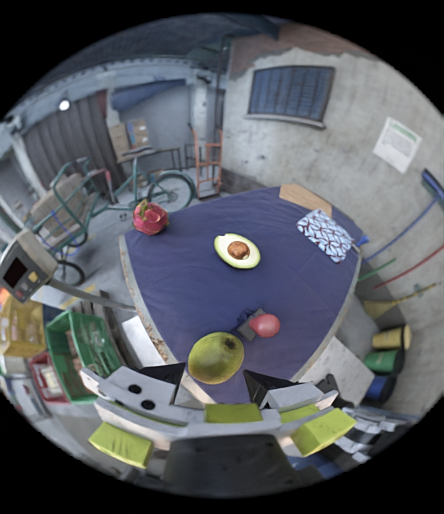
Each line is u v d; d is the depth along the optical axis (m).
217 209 0.326
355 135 0.273
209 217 0.301
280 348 0.139
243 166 1.407
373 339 0.564
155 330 0.145
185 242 0.247
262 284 0.203
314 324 0.160
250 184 1.466
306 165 0.807
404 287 0.370
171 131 1.792
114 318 0.699
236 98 0.623
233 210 0.328
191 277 0.202
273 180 1.213
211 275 0.208
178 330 0.150
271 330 0.101
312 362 0.119
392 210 0.366
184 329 0.152
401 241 0.366
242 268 0.183
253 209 0.340
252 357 0.132
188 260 0.222
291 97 0.330
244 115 0.757
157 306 0.167
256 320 0.115
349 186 0.607
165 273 0.203
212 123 2.031
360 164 0.413
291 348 0.138
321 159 0.657
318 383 0.115
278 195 0.427
